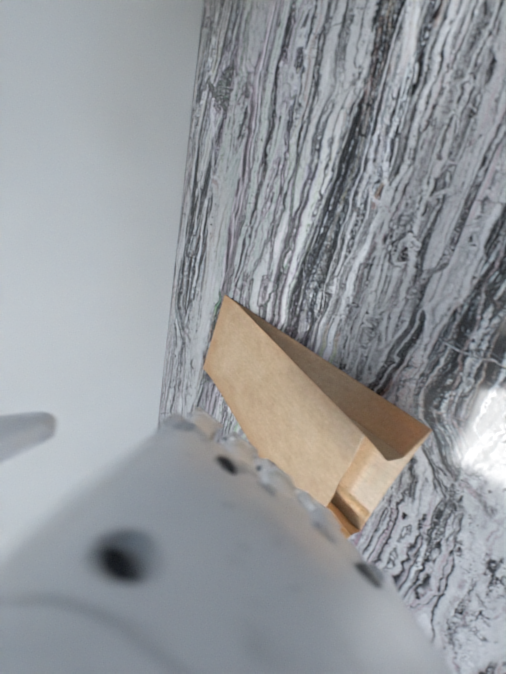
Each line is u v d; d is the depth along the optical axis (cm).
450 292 19.3
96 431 46.4
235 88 34.4
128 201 39.2
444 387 19.8
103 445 48.1
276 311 31.1
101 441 47.6
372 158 22.7
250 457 10.0
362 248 23.7
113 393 46.5
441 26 19.0
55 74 30.2
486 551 18.5
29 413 8.3
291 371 24.0
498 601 18.1
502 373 17.5
